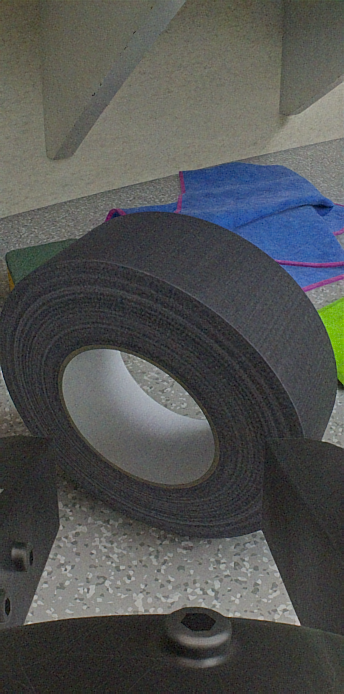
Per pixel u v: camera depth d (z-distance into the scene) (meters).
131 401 0.262
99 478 0.243
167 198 0.610
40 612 0.194
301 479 0.102
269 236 0.509
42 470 0.111
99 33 0.415
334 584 0.069
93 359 0.245
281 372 0.175
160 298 0.180
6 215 0.568
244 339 0.172
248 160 0.732
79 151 0.595
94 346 0.204
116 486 0.239
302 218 0.525
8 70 0.510
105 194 0.618
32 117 0.546
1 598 0.063
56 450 0.248
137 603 0.203
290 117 0.773
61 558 0.222
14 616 0.075
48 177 0.583
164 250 0.192
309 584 0.082
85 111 0.475
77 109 0.480
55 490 0.124
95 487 0.248
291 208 0.544
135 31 0.373
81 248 0.202
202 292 0.178
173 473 0.228
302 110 0.741
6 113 0.527
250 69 0.696
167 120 0.650
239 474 0.200
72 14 0.446
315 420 0.189
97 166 0.616
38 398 0.236
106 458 0.233
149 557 0.226
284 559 0.101
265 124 0.748
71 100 0.486
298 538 0.092
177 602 0.204
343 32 0.625
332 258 0.474
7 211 0.567
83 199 0.605
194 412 0.318
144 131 0.636
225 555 0.228
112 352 0.260
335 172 0.700
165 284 0.177
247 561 0.225
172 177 0.669
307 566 0.084
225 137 0.714
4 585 0.073
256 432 0.187
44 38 0.507
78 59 0.456
